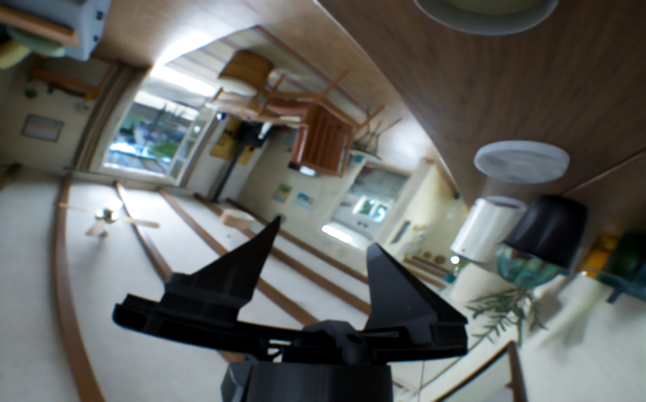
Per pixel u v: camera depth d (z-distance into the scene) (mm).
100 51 2293
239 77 1635
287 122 1688
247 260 92
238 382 101
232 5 971
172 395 794
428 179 3615
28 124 2299
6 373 469
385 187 6804
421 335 97
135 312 72
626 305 259
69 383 597
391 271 137
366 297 2879
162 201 3897
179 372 969
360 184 7921
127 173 3802
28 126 2311
